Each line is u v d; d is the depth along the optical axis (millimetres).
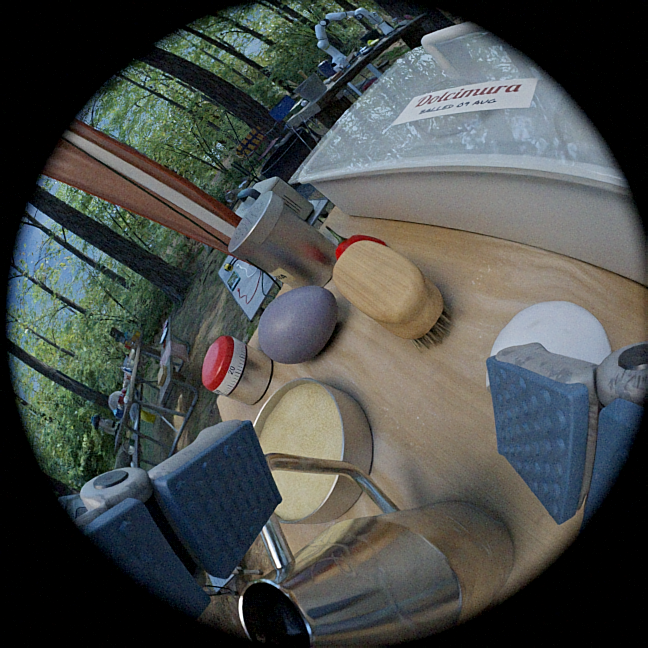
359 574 56
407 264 157
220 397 384
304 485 182
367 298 169
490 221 164
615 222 76
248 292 1180
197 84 4569
